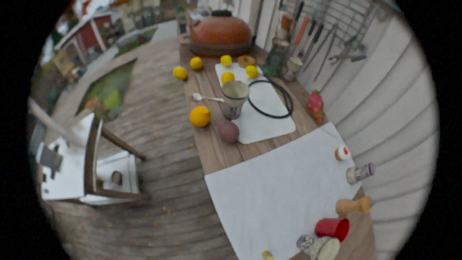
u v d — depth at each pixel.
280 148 0.379
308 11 0.409
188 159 1.228
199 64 0.512
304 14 0.460
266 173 0.336
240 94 0.371
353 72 0.377
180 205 0.973
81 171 0.278
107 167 0.814
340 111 0.523
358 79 0.353
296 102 0.496
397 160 0.191
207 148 0.362
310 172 0.342
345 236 0.148
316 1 0.297
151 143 1.253
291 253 0.207
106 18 2.329
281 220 0.266
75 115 1.304
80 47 1.822
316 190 0.310
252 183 0.319
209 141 0.373
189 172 1.150
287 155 0.368
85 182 0.275
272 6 0.619
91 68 2.412
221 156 0.353
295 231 0.246
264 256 0.193
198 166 1.191
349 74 0.405
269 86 0.524
